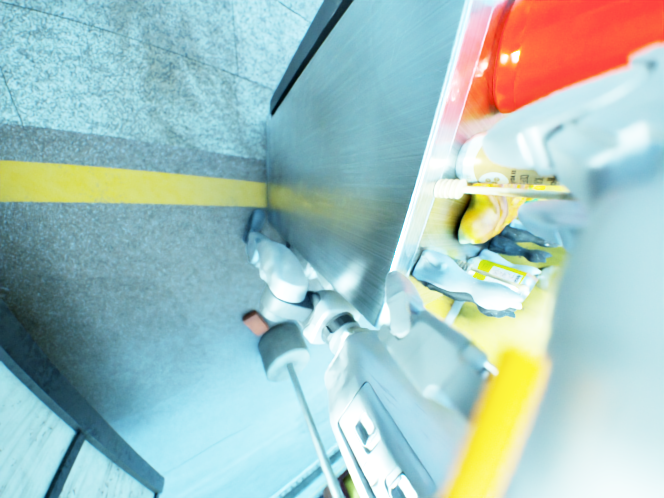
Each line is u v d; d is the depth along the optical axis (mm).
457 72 130
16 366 352
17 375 358
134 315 729
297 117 401
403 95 163
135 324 744
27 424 358
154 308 762
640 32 87
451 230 247
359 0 195
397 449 151
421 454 139
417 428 156
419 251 216
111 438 581
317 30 284
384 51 175
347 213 266
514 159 69
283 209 589
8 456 304
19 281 503
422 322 70
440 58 131
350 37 217
